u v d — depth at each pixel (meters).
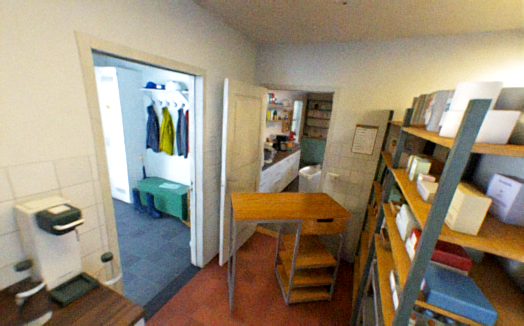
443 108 1.127
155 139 3.620
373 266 1.573
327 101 7.162
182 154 3.445
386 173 2.102
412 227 1.068
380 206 1.622
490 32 1.844
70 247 1.071
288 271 2.205
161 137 3.473
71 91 1.090
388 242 1.418
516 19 1.630
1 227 0.974
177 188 3.493
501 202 0.833
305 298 2.138
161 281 2.273
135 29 1.313
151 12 1.384
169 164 3.775
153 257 2.602
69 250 1.070
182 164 3.645
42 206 0.963
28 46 0.943
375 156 2.398
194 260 2.505
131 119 3.546
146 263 2.500
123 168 3.668
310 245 2.289
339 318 2.030
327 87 2.434
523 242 0.684
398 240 1.106
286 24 1.945
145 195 3.653
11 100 0.927
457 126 0.815
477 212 0.678
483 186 1.208
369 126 2.345
